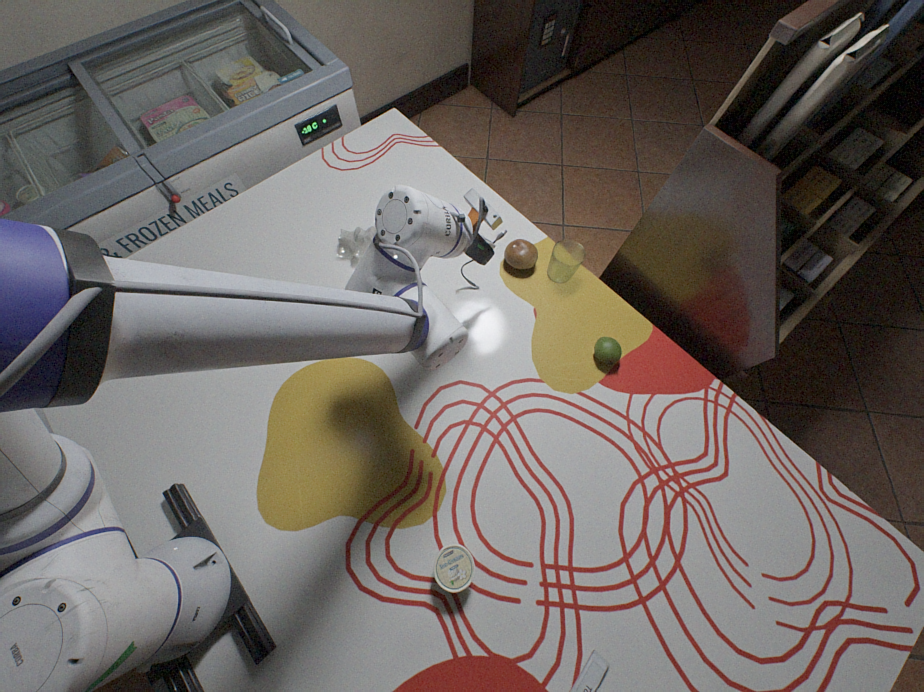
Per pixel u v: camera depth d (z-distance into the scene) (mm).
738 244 726
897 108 1021
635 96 2400
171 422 861
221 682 681
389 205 577
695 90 2432
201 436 850
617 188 2097
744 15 2763
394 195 569
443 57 2157
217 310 280
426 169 1172
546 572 754
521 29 1900
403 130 1238
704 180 704
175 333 256
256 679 684
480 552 766
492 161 2166
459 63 2261
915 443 1569
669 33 2666
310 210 1104
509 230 1084
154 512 789
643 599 738
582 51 2244
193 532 743
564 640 711
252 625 690
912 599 742
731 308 821
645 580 750
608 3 2090
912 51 818
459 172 1168
